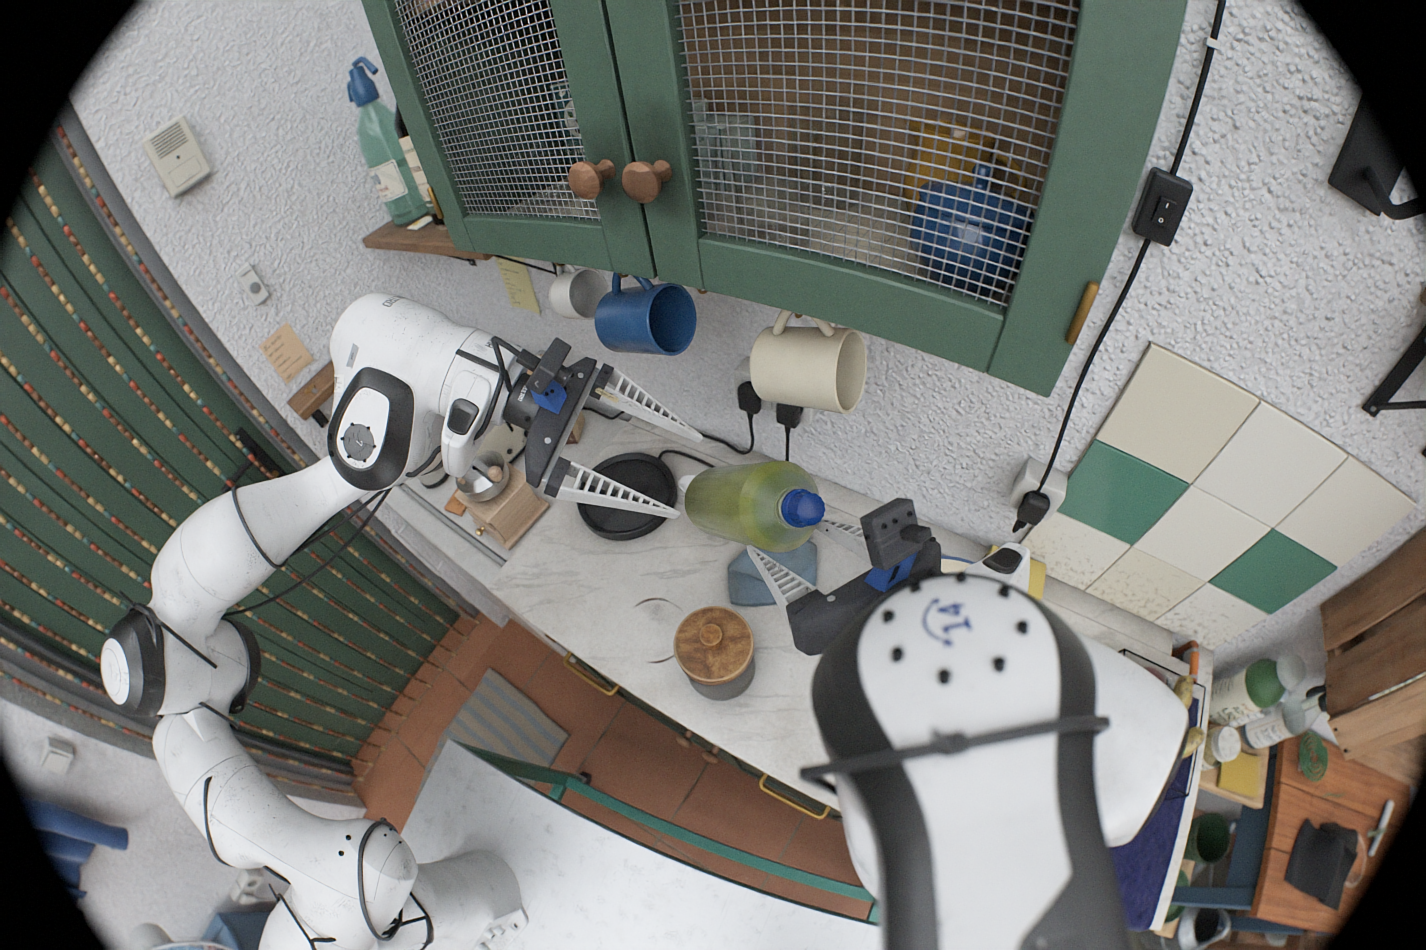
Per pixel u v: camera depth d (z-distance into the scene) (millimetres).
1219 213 250
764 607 739
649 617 746
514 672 1569
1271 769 514
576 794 1316
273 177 555
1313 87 120
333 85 553
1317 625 396
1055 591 690
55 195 265
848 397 464
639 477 891
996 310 253
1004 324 251
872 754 121
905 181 358
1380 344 188
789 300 328
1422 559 202
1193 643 557
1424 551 201
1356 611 299
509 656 1606
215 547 327
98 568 537
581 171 289
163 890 544
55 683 411
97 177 311
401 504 994
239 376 730
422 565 1399
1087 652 132
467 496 817
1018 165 305
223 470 791
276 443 879
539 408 415
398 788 1320
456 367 372
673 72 231
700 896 577
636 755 1383
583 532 850
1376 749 208
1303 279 224
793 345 426
